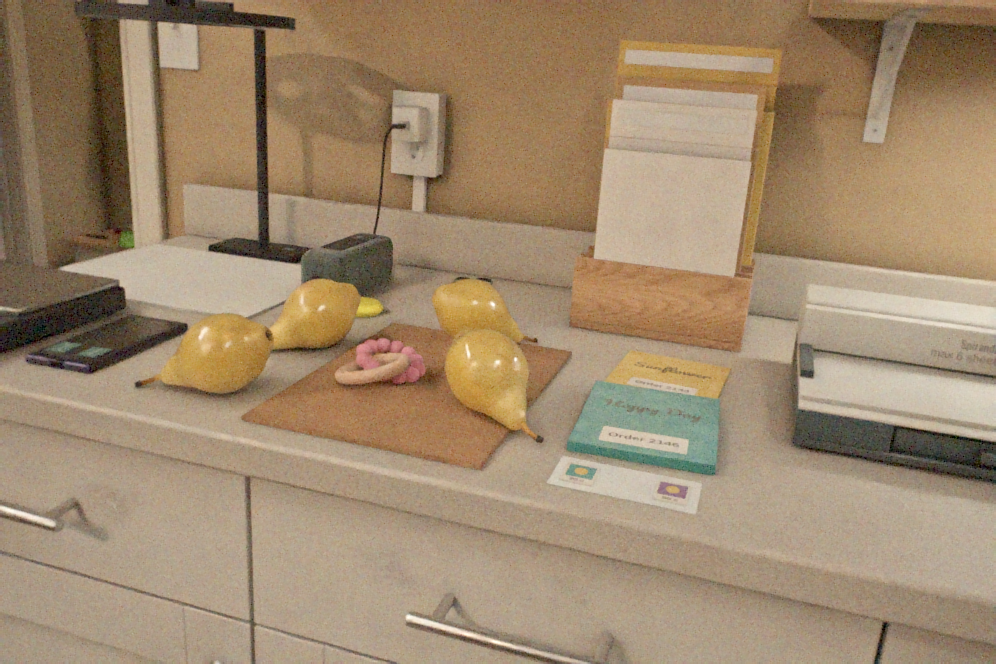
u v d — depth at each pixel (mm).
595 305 1005
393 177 1270
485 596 676
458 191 1244
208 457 693
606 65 1132
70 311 887
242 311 984
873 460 715
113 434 718
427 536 678
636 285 983
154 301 999
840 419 707
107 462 763
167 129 1368
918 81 1026
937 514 632
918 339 809
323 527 708
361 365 796
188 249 1255
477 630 640
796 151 1089
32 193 3204
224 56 1301
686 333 981
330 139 1284
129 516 773
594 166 1173
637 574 629
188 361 728
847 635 592
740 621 614
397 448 669
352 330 956
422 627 649
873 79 1040
